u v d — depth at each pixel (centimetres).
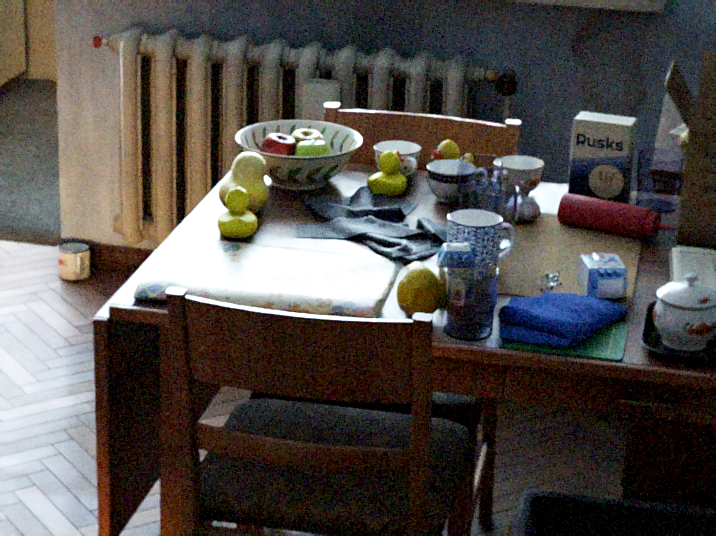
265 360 245.5
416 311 260.3
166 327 269.2
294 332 241.6
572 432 397.3
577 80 436.0
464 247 267.1
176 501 279.7
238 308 242.5
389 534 262.7
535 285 276.7
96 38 447.7
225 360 247.9
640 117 435.9
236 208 292.1
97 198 475.5
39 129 601.4
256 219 293.8
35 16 655.6
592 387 258.3
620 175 313.1
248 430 288.2
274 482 271.9
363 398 246.6
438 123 333.4
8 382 412.2
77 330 441.9
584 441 393.4
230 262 281.3
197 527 265.4
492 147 330.3
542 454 386.7
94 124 468.1
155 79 442.6
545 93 438.9
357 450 251.6
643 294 275.2
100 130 468.3
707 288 254.1
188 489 261.8
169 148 447.4
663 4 410.1
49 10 653.6
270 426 290.0
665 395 256.2
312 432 288.7
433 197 315.8
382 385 245.2
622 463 384.0
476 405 302.5
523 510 314.6
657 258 290.5
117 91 463.3
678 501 349.3
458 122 332.3
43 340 435.5
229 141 442.5
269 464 277.6
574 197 301.7
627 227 296.8
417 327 239.0
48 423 392.9
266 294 264.2
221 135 455.2
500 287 275.4
